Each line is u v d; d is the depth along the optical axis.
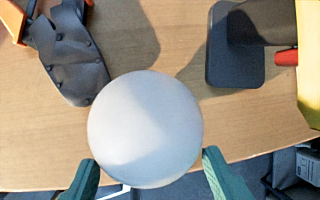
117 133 0.100
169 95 0.109
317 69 0.068
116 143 0.100
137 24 0.190
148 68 0.195
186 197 1.228
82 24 0.164
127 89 0.109
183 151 0.107
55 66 0.162
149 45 0.193
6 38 0.168
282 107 0.223
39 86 0.178
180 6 0.196
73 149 0.188
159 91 0.109
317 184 0.967
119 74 0.191
